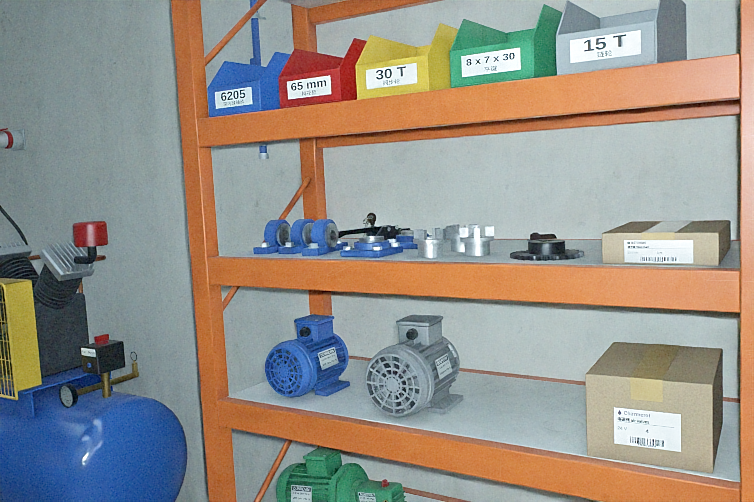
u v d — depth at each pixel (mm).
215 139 1534
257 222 2122
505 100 1179
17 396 1948
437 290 1286
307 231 1606
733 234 1447
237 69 1616
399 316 1893
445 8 1727
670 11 1134
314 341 1648
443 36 1309
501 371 1754
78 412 1947
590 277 1136
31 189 2707
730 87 1002
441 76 1304
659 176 1510
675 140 1485
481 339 1773
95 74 2438
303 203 1946
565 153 1610
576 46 1118
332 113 1365
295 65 1478
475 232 1349
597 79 1097
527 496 1753
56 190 2625
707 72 1015
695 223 1249
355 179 1920
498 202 1709
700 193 1471
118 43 2359
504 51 1180
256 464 2235
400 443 1366
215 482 1653
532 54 1155
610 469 1153
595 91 1100
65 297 2112
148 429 1978
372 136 1818
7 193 2794
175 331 2366
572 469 1188
